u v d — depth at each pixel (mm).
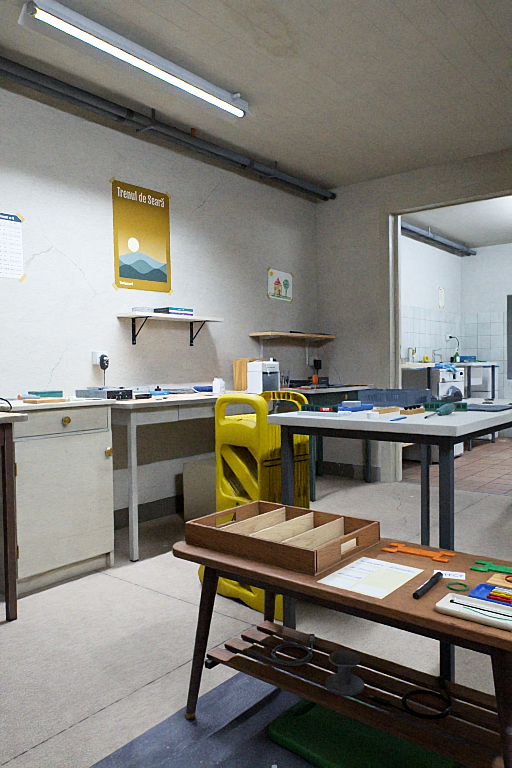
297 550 1299
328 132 3566
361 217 4559
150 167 3454
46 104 2932
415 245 6305
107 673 1749
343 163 4121
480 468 5041
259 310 4256
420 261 6409
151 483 3484
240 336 4096
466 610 1077
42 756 1380
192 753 1375
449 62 2751
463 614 1048
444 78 2906
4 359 2777
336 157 4000
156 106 3178
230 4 2287
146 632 2015
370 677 1396
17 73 2627
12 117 2795
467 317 7317
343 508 3705
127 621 2104
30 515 2348
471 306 7282
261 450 2133
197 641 1496
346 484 4439
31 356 2883
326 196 4616
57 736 1454
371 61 2733
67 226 3030
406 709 1265
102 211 3196
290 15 2364
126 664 1801
